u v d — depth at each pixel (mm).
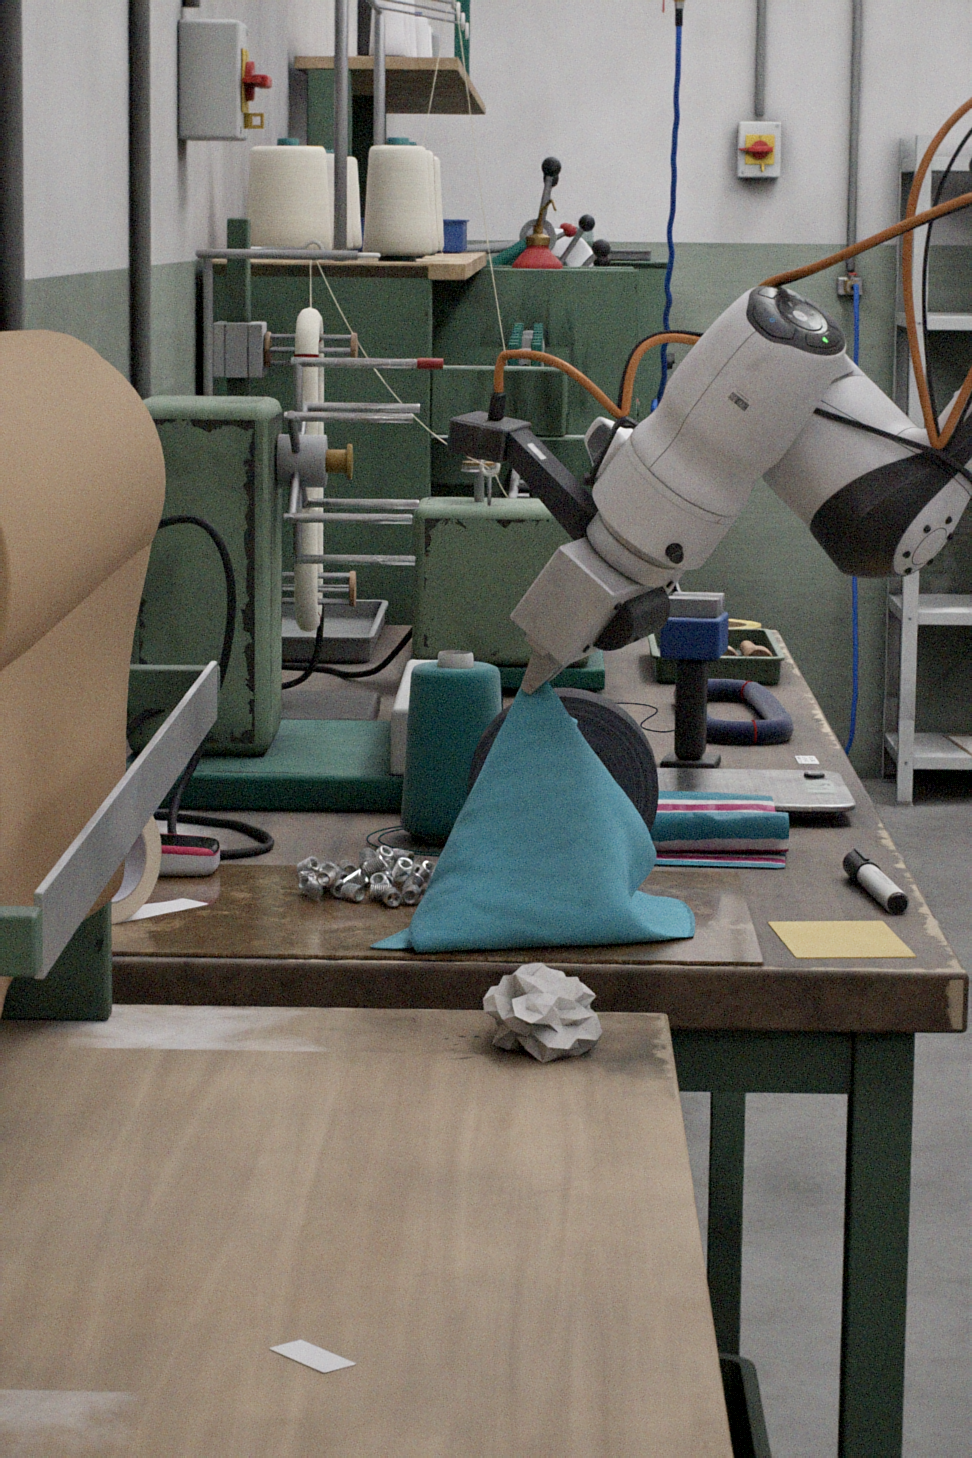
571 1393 1410
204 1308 1515
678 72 6322
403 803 2541
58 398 1665
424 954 2142
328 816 2648
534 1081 1919
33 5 2647
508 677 3313
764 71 7935
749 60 7932
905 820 7616
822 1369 3966
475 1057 1973
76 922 1418
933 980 2118
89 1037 2011
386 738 2854
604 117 7961
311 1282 1553
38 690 1541
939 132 2114
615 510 2122
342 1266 1577
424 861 2467
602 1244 1616
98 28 3027
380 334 3882
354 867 2381
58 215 2797
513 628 3305
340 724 2930
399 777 2663
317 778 2663
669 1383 1424
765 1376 3940
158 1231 1629
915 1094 5222
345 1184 1711
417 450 3901
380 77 4726
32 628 1466
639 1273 1572
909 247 2092
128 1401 1395
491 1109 1858
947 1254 4414
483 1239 1621
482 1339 1477
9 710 1438
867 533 2108
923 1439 3742
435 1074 1933
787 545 8102
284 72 5142
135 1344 1465
